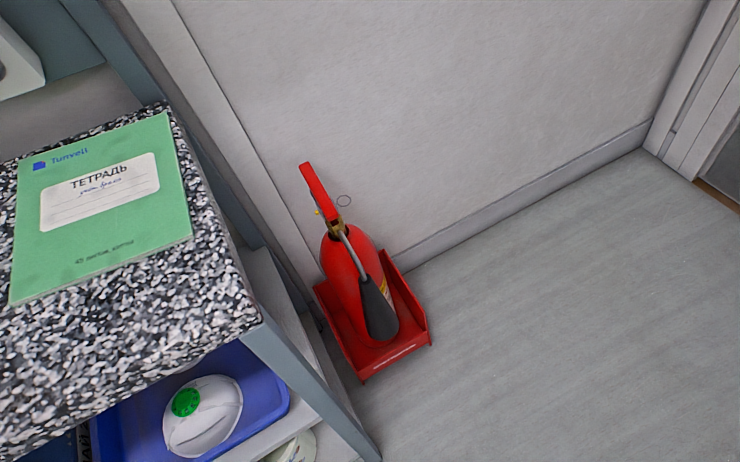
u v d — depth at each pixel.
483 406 1.123
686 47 1.202
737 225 1.269
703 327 1.147
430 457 1.085
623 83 1.193
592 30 1.006
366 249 0.897
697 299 1.183
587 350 1.154
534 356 1.165
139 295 0.473
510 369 1.157
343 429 0.818
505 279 1.286
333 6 0.706
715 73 1.159
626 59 1.130
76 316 0.472
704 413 1.056
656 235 1.287
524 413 1.102
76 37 0.561
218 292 0.459
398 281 1.178
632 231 1.304
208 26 0.648
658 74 1.235
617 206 1.353
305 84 0.772
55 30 0.550
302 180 0.917
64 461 0.722
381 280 0.991
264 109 0.770
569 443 1.058
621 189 1.381
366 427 1.141
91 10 0.547
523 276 1.283
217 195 0.794
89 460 0.753
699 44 1.160
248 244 0.912
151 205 0.529
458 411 1.125
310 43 0.728
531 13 0.895
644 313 1.182
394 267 1.135
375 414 1.153
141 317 0.459
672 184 1.363
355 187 1.002
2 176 0.599
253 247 0.924
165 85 0.676
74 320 0.470
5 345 0.467
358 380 1.204
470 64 0.910
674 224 1.296
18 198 0.566
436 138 1.012
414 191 1.108
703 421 1.048
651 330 1.158
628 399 1.087
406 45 0.811
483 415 1.112
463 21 0.833
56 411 0.425
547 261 1.295
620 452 1.037
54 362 0.448
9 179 0.595
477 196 1.252
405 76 0.856
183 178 0.553
